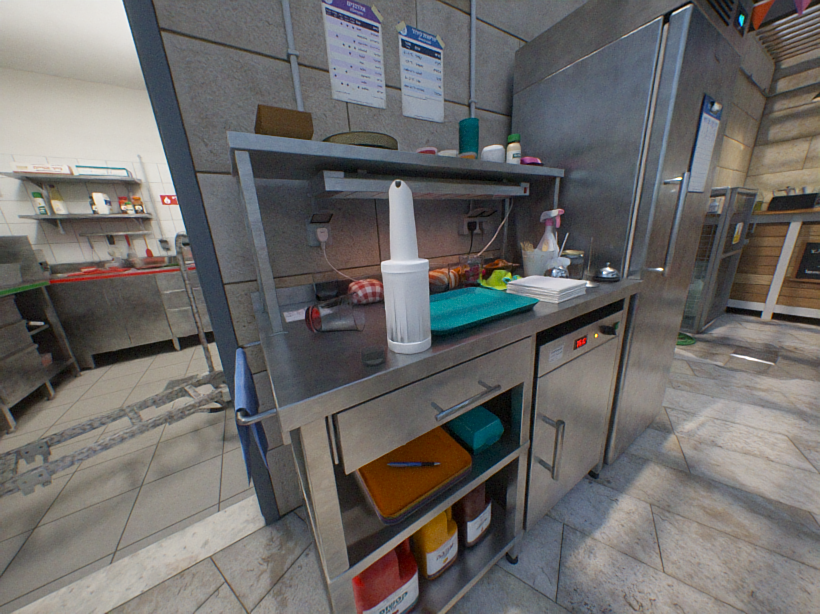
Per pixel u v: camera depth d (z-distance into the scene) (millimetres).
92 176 2565
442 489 647
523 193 1109
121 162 2831
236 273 867
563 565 907
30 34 2031
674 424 1485
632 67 897
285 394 394
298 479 1018
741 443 1341
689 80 858
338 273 1043
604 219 1043
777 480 1151
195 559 986
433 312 730
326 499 459
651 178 908
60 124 2581
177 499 1223
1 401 1709
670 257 930
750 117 3566
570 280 842
